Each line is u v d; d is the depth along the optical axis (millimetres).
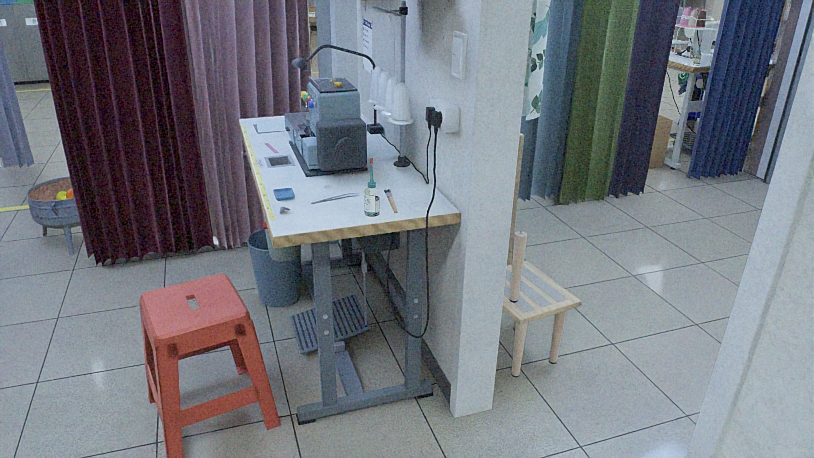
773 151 4029
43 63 6501
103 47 2559
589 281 2890
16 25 6263
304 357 2337
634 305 2704
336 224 1672
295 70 2859
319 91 1918
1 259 2989
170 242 3031
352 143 1895
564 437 1976
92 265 2953
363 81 2675
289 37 2803
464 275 1799
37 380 2177
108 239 2882
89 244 2982
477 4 1476
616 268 3009
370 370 2274
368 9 2449
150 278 2851
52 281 2809
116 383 2176
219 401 1860
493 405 2111
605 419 2053
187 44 2768
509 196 1728
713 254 3158
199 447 1911
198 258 3036
